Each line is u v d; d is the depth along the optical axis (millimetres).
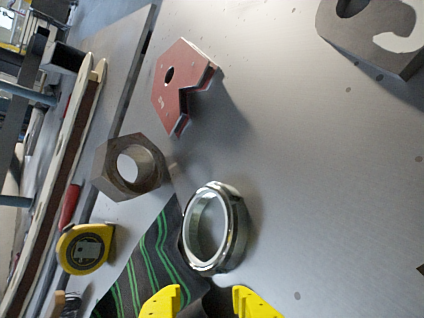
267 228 210
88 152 716
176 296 133
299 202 193
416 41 150
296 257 185
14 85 1441
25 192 1752
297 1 244
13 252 1419
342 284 159
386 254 145
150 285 318
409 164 147
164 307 113
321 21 204
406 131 152
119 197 344
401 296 137
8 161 1483
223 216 252
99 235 432
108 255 440
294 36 237
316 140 195
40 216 773
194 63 335
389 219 148
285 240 195
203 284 245
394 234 145
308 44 222
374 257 149
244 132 257
